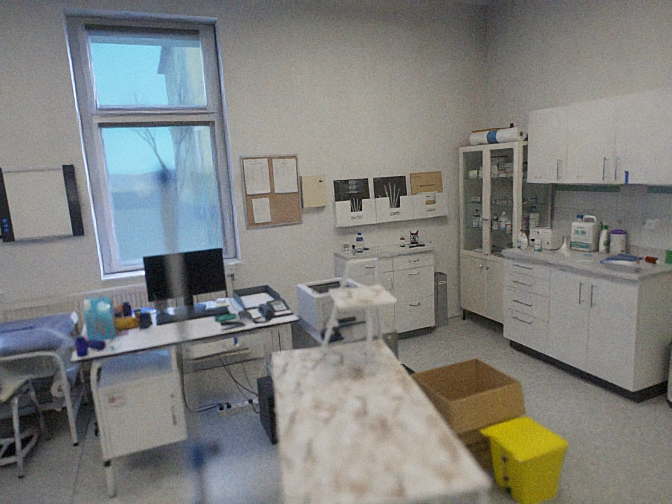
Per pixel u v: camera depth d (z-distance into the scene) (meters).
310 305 2.840
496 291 4.412
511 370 3.727
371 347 2.230
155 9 3.523
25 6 3.212
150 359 2.746
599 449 2.670
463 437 2.460
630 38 3.388
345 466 1.471
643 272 3.015
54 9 3.278
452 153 4.753
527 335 3.902
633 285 2.990
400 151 4.515
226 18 3.727
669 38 3.148
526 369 3.730
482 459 2.534
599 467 2.517
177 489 2.537
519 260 3.882
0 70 3.209
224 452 2.850
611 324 3.168
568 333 3.510
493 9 4.582
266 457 2.776
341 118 4.230
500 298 4.373
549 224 4.214
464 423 2.410
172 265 0.889
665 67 3.194
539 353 3.897
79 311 3.503
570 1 3.798
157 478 2.640
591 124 3.397
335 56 4.124
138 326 2.780
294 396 1.946
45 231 3.424
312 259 4.319
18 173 3.308
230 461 2.757
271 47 3.897
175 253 0.888
